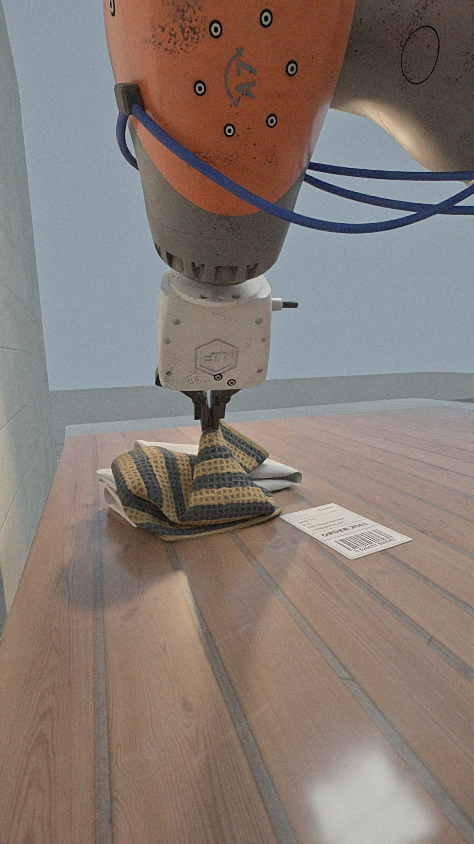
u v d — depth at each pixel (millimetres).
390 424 1012
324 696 215
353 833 154
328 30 188
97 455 766
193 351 352
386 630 265
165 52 186
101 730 199
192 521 406
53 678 232
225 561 359
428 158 282
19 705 214
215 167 224
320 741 190
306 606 292
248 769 178
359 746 187
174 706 211
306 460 691
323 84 208
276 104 203
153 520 416
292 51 188
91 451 800
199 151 218
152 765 181
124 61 206
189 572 342
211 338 345
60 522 454
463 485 544
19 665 243
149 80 199
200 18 175
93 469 669
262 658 243
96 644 259
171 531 408
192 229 257
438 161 278
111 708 211
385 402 8087
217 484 418
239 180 230
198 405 431
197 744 190
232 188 220
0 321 1166
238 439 499
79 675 234
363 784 171
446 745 187
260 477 525
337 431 939
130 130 241
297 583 322
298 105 208
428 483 555
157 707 211
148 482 417
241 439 501
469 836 152
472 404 7465
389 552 367
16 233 1788
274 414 6854
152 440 891
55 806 165
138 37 188
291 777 174
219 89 194
